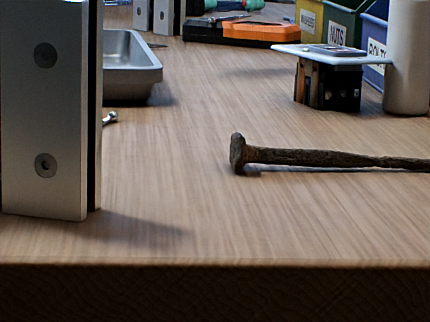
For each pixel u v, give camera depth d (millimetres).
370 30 904
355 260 408
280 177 542
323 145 631
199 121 696
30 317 398
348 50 759
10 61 436
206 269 400
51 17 426
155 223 447
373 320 412
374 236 441
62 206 444
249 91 840
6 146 445
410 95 743
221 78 910
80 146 436
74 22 424
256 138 645
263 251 414
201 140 632
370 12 937
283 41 1151
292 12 1755
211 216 462
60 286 396
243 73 949
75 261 397
